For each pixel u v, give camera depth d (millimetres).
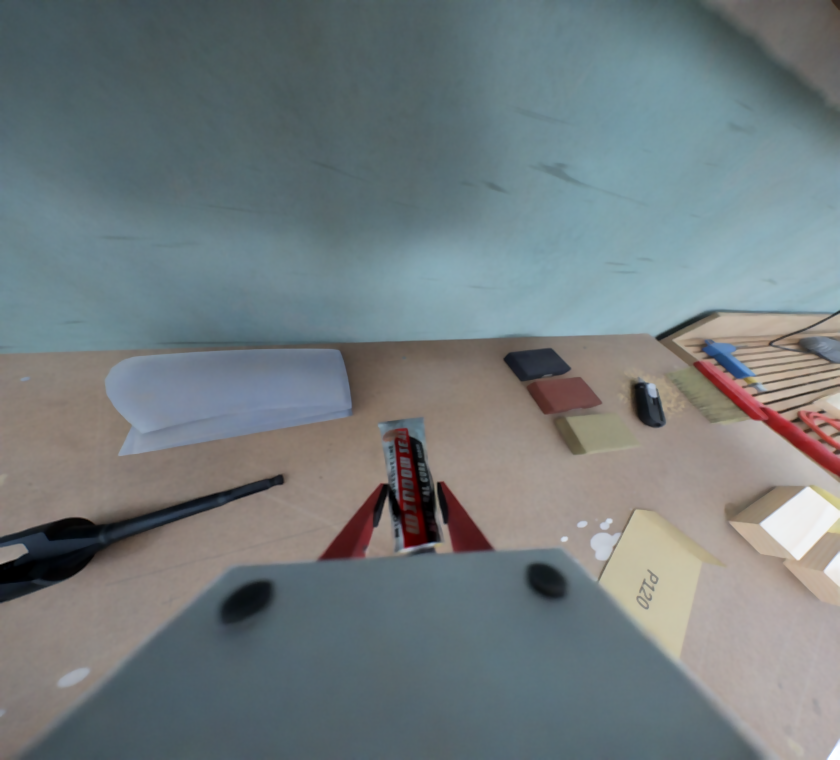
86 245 168
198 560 173
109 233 165
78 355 252
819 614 238
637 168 200
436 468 253
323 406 248
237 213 170
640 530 254
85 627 144
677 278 376
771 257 377
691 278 385
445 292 292
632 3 121
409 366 341
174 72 112
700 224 277
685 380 443
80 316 218
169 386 204
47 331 226
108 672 136
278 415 239
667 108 166
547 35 125
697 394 427
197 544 178
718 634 209
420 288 277
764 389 487
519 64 132
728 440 382
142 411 200
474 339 416
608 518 257
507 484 258
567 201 215
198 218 168
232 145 138
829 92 178
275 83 121
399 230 207
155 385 200
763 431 417
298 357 260
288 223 183
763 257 372
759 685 193
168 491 194
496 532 225
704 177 222
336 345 338
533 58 132
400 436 148
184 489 197
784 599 240
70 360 247
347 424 264
